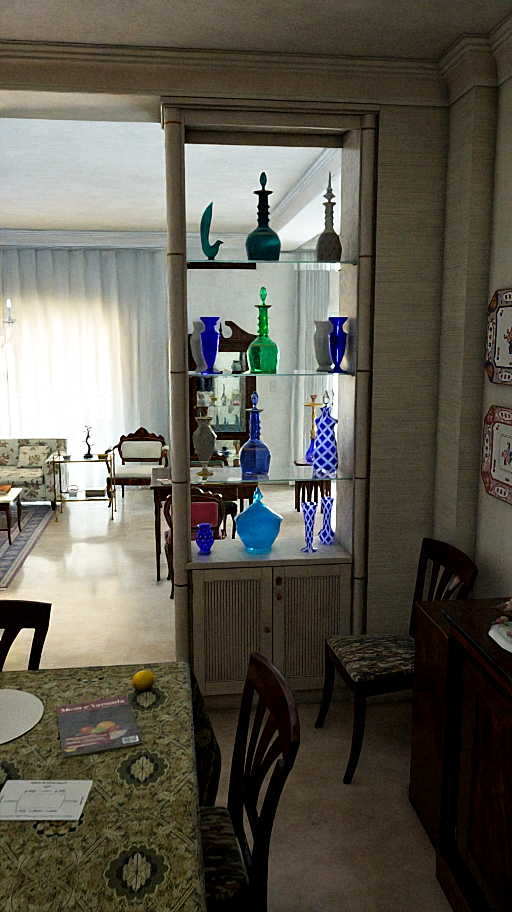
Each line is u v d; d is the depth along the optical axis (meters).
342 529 3.743
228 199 6.307
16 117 3.401
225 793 2.961
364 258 3.318
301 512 7.683
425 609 2.708
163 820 1.633
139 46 2.972
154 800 1.704
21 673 2.337
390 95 3.203
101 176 5.395
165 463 7.990
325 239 3.447
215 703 3.621
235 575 3.502
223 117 3.170
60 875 1.468
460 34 2.863
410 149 3.267
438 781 2.588
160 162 4.963
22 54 2.951
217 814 2.111
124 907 1.385
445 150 3.286
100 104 3.212
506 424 2.958
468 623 2.241
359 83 3.169
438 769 2.586
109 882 1.449
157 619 4.783
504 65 2.899
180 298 3.258
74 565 5.913
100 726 2.016
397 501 3.532
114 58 2.994
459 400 3.213
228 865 1.906
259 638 3.579
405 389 3.445
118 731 1.991
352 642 3.276
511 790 2.011
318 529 7.006
